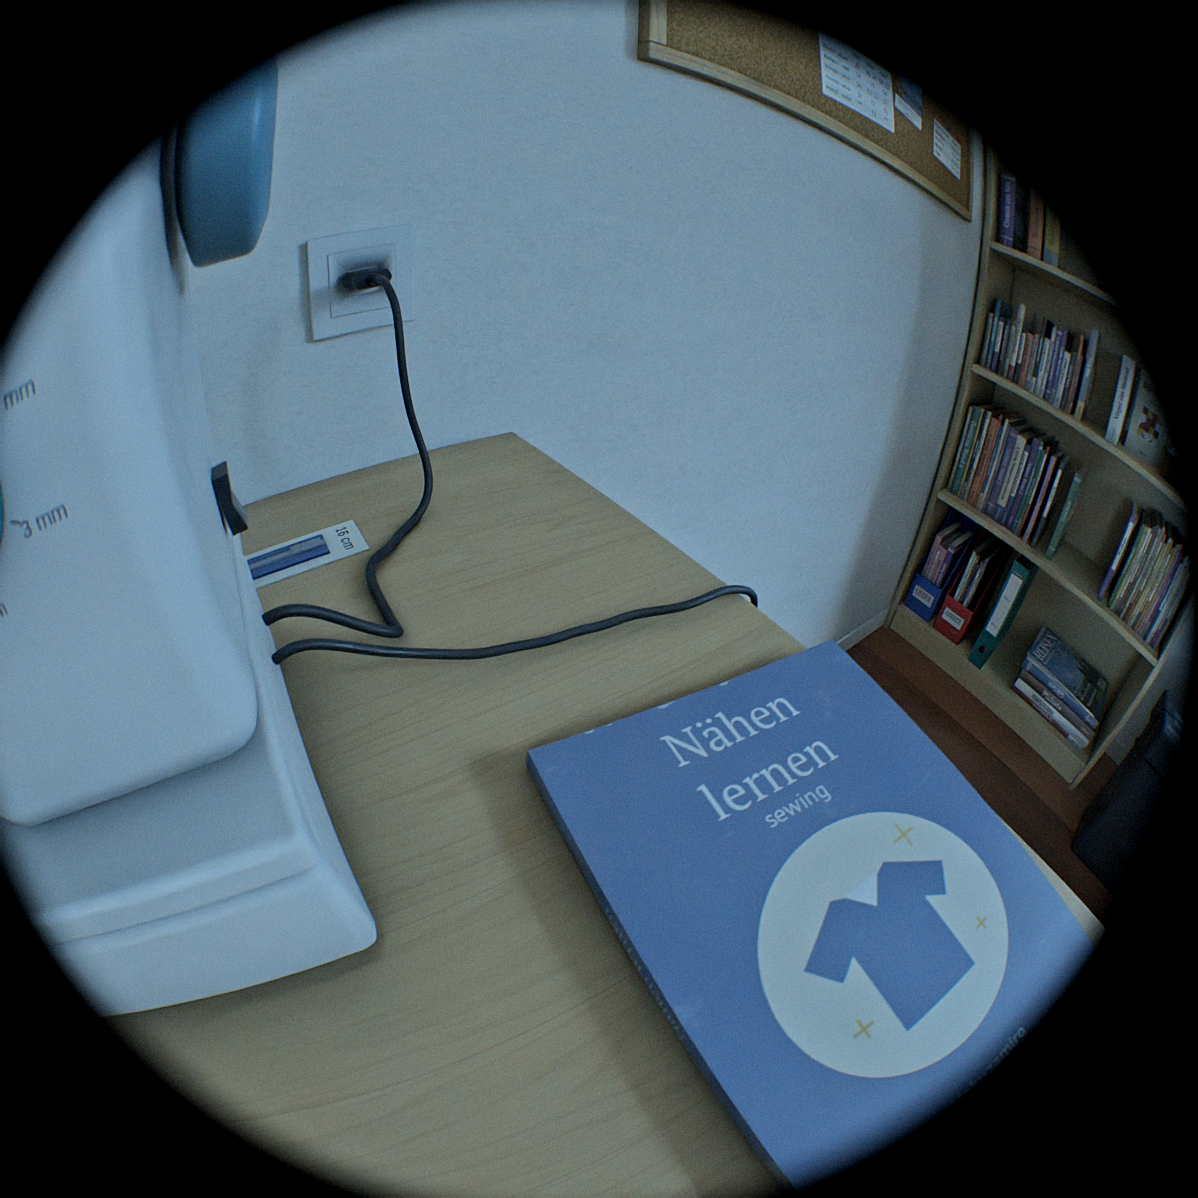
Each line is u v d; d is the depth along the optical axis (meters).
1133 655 0.922
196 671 0.103
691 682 0.275
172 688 0.100
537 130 0.356
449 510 0.397
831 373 0.751
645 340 0.553
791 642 0.299
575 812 0.202
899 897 0.166
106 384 0.064
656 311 0.538
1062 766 1.005
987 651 1.178
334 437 0.439
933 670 1.339
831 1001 0.138
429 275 0.401
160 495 0.084
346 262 0.349
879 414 0.891
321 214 0.319
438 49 0.262
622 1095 0.126
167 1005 0.117
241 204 0.085
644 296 0.520
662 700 0.265
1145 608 0.737
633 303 0.519
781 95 0.401
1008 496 1.044
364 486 0.427
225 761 0.125
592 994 0.157
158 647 0.094
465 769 0.231
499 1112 0.120
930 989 0.132
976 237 0.783
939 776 0.209
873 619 1.412
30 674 0.074
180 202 0.077
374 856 0.195
